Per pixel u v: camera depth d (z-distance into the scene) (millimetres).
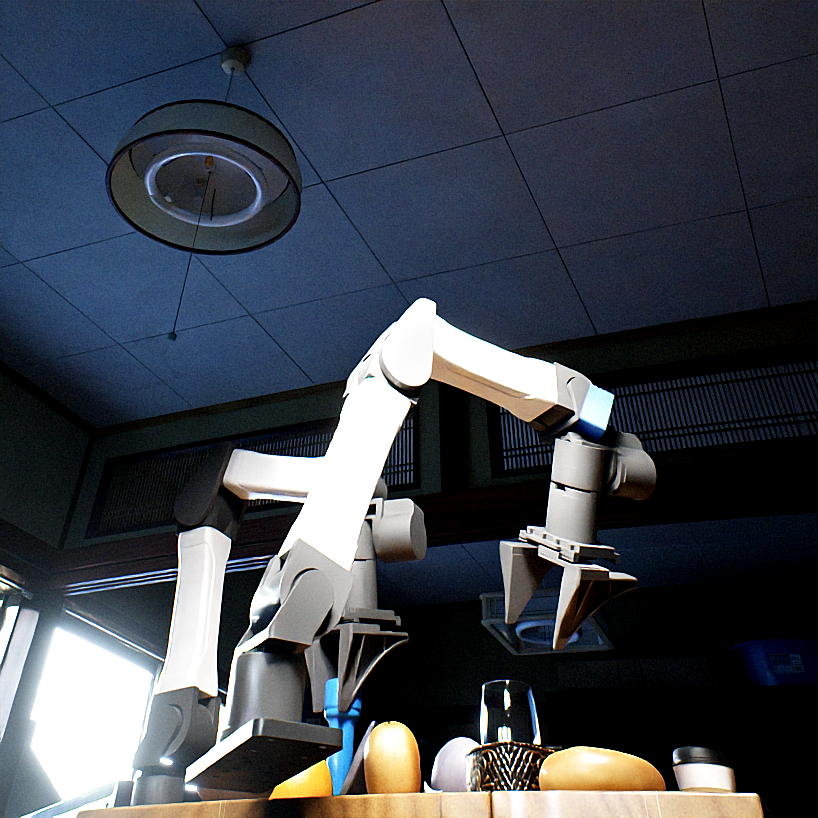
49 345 3626
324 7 2318
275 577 800
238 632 4830
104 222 3026
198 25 2381
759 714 4262
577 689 4638
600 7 2281
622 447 1080
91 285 3305
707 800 680
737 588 5100
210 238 2292
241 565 3451
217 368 3715
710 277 3098
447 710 5294
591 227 2932
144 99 2593
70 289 3329
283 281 3239
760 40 2341
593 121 2578
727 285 3126
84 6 2354
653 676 4543
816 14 2276
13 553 3576
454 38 2375
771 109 2516
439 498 3221
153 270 3221
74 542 3803
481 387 1054
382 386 952
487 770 855
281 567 836
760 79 2438
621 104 2527
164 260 3174
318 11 2329
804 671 4343
